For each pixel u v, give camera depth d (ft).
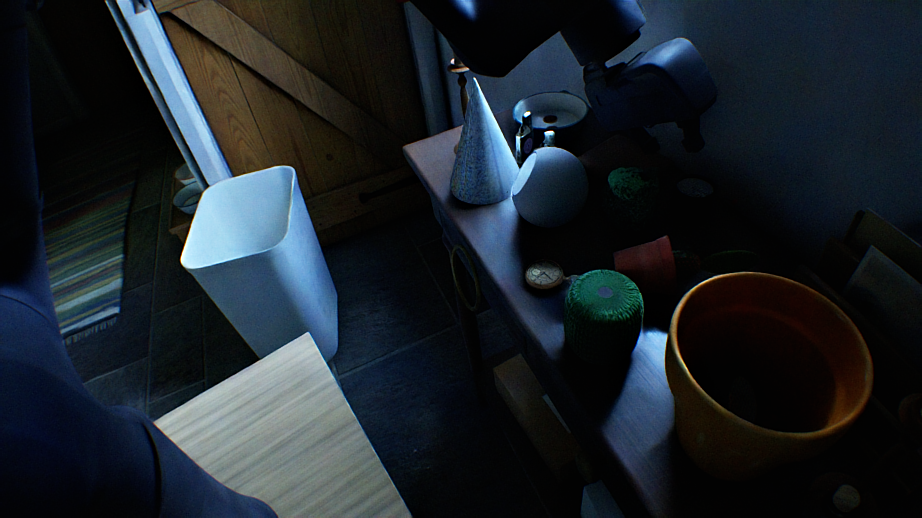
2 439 0.599
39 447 0.644
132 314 6.006
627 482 1.350
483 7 1.501
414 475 4.114
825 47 1.524
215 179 5.129
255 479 1.783
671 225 2.027
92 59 10.859
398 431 4.423
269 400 2.029
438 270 5.825
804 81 1.650
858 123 1.513
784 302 1.245
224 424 1.970
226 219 4.931
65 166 9.471
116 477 0.930
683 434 1.288
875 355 1.270
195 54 4.477
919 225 1.422
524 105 2.737
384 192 6.179
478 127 2.152
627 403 1.499
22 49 0.663
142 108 11.091
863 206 1.601
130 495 0.999
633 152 2.330
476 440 4.263
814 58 1.579
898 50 1.294
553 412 3.438
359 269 6.023
